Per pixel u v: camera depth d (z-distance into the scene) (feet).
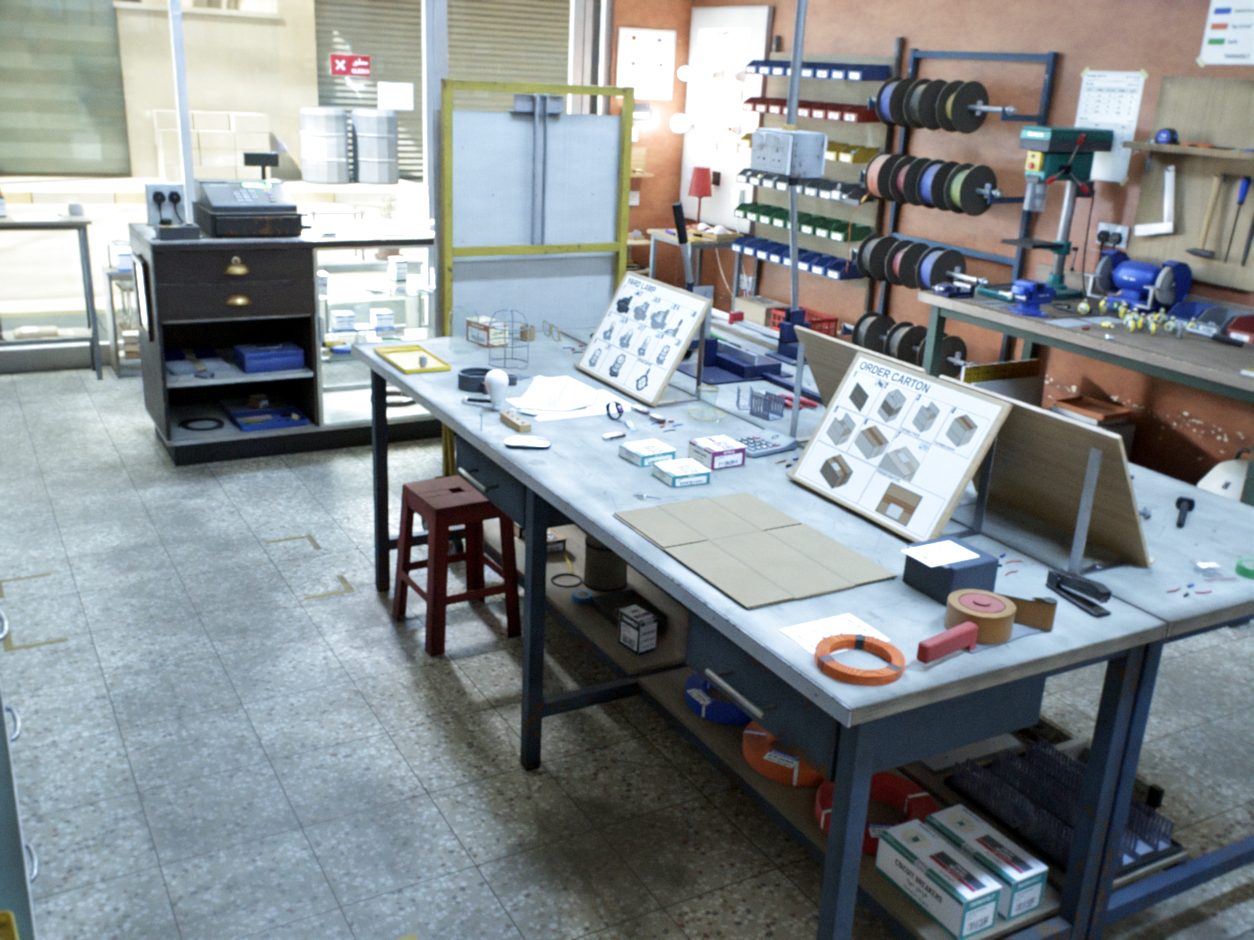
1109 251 15.649
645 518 7.791
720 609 6.605
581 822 9.147
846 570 7.152
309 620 12.101
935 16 18.517
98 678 10.825
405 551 12.060
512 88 12.522
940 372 18.050
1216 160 14.698
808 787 8.631
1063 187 16.811
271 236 16.139
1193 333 14.398
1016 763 8.997
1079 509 7.231
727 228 24.033
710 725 9.363
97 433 17.351
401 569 11.962
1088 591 6.820
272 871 8.441
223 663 11.188
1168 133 14.836
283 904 8.128
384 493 12.472
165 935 7.805
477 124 12.646
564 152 13.237
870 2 19.719
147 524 14.249
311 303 16.288
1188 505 8.499
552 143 13.134
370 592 12.789
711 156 23.967
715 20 23.299
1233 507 8.679
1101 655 6.533
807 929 8.155
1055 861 7.912
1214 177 14.612
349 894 8.252
